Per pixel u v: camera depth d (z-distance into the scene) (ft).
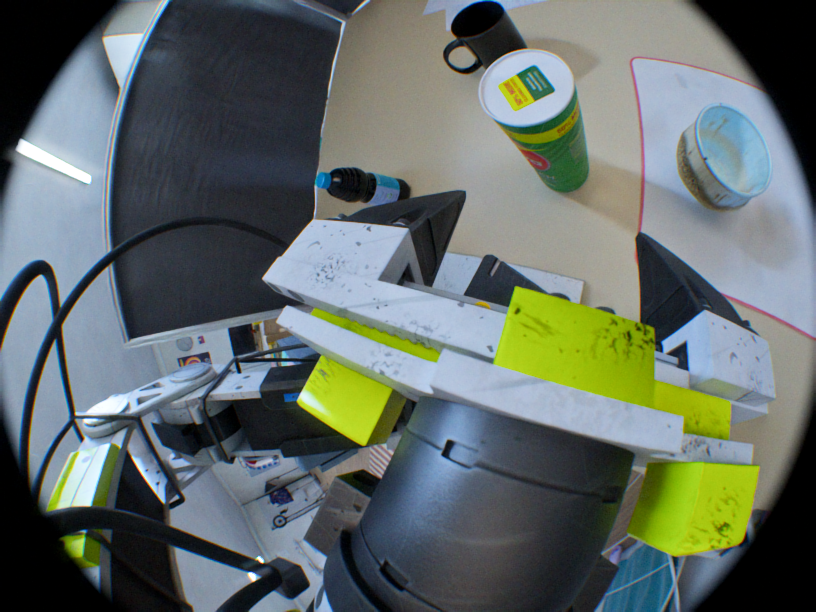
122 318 0.983
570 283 0.789
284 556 9.627
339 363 0.251
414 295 0.176
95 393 2.161
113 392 3.007
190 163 1.171
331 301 0.191
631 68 0.355
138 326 1.157
